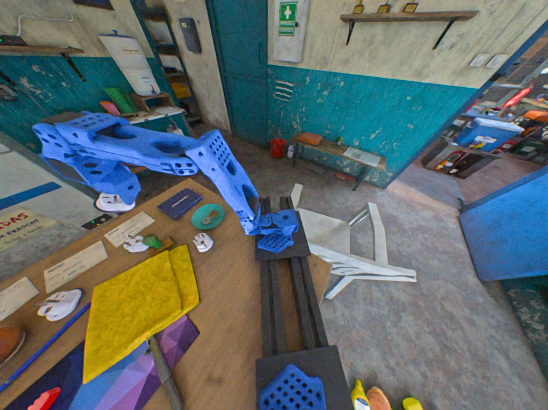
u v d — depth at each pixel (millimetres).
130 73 1204
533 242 991
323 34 1314
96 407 188
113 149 138
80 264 306
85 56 1101
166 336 237
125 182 202
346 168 2047
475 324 960
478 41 943
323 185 1907
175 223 391
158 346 225
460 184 2113
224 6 1513
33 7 882
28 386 198
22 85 958
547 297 887
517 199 1206
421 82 1182
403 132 1448
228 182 165
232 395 202
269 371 190
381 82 1307
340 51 1324
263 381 184
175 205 416
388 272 416
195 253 337
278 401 168
